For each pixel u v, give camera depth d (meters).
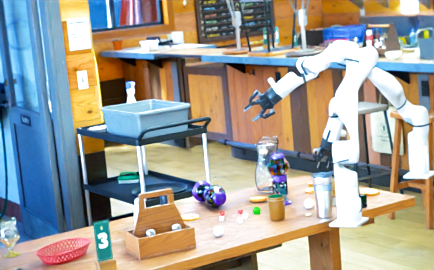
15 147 7.246
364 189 4.593
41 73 6.396
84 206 6.517
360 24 12.333
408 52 7.778
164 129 5.893
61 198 7.026
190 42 11.856
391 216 6.851
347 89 3.980
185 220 4.308
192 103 10.262
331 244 4.535
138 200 3.824
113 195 6.065
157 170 9.410
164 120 5.878
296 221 4.132
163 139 5.778
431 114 6.561
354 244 6.356
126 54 10.670
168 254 3.817
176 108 5.877
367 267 5.857
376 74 4.579
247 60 8.739
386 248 6.203
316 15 12.881
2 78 7.616
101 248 3.667
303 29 8.319
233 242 3.901
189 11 11.807
